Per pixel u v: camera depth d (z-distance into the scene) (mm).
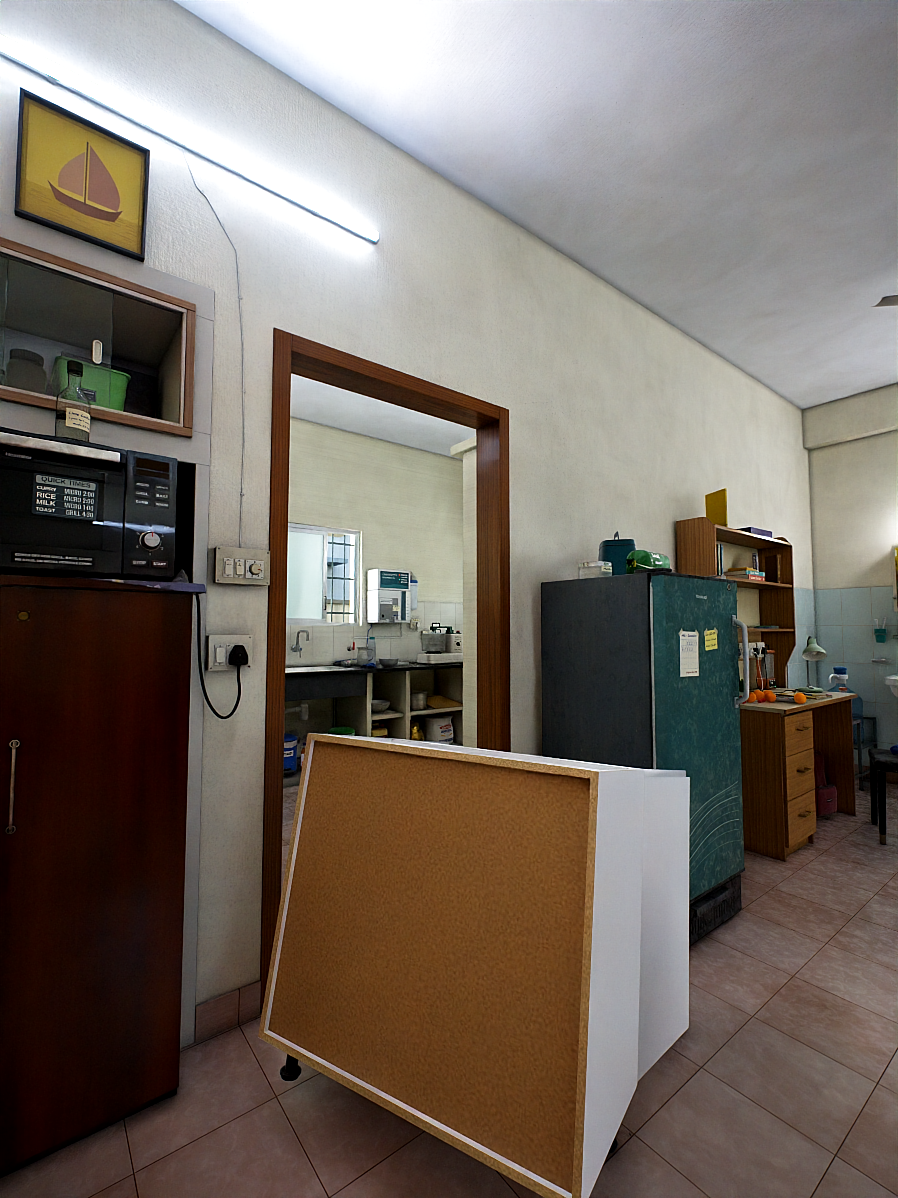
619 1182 1130
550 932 1053
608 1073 1071
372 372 1968
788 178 2234
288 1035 1280
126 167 1472
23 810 1170
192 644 1553
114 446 1455
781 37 1703
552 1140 964
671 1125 1260
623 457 2930
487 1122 1023
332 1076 1185
